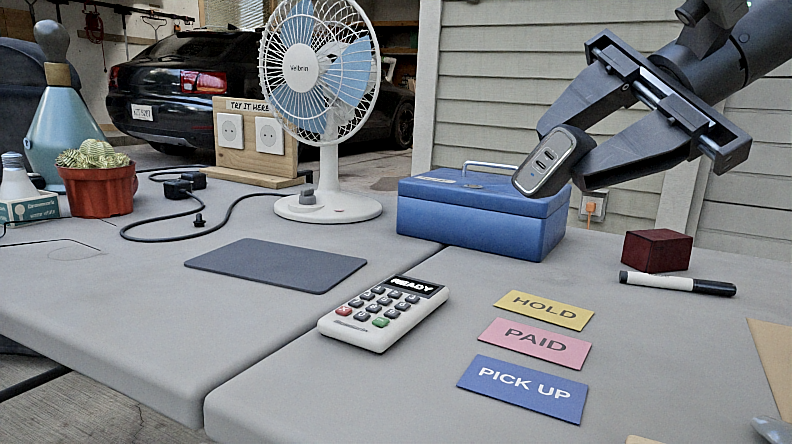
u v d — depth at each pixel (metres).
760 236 2.216
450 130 2.566
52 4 5.879
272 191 1.141
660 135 0.352
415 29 10.307
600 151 0.365
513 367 0.460
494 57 2.380
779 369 0.487
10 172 0.804
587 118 0.396
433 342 0.502
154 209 0.943
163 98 4.906
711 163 2.239
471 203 0.777
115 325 0.509
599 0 2.120
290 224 0.888
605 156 0.361
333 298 0.593
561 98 0.400
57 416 1.498
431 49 2.483
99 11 6.323
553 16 2.211
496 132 2.452
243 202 1.028
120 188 0.877
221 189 1.136
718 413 0.414
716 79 0.352
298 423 0.376
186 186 1.028
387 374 0.443
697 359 0.497
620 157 0.356
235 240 0.787
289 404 0.397
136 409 1.539
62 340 0.496
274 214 0.948
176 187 1.009
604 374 0.461
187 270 0.658
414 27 10.592
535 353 0.486
